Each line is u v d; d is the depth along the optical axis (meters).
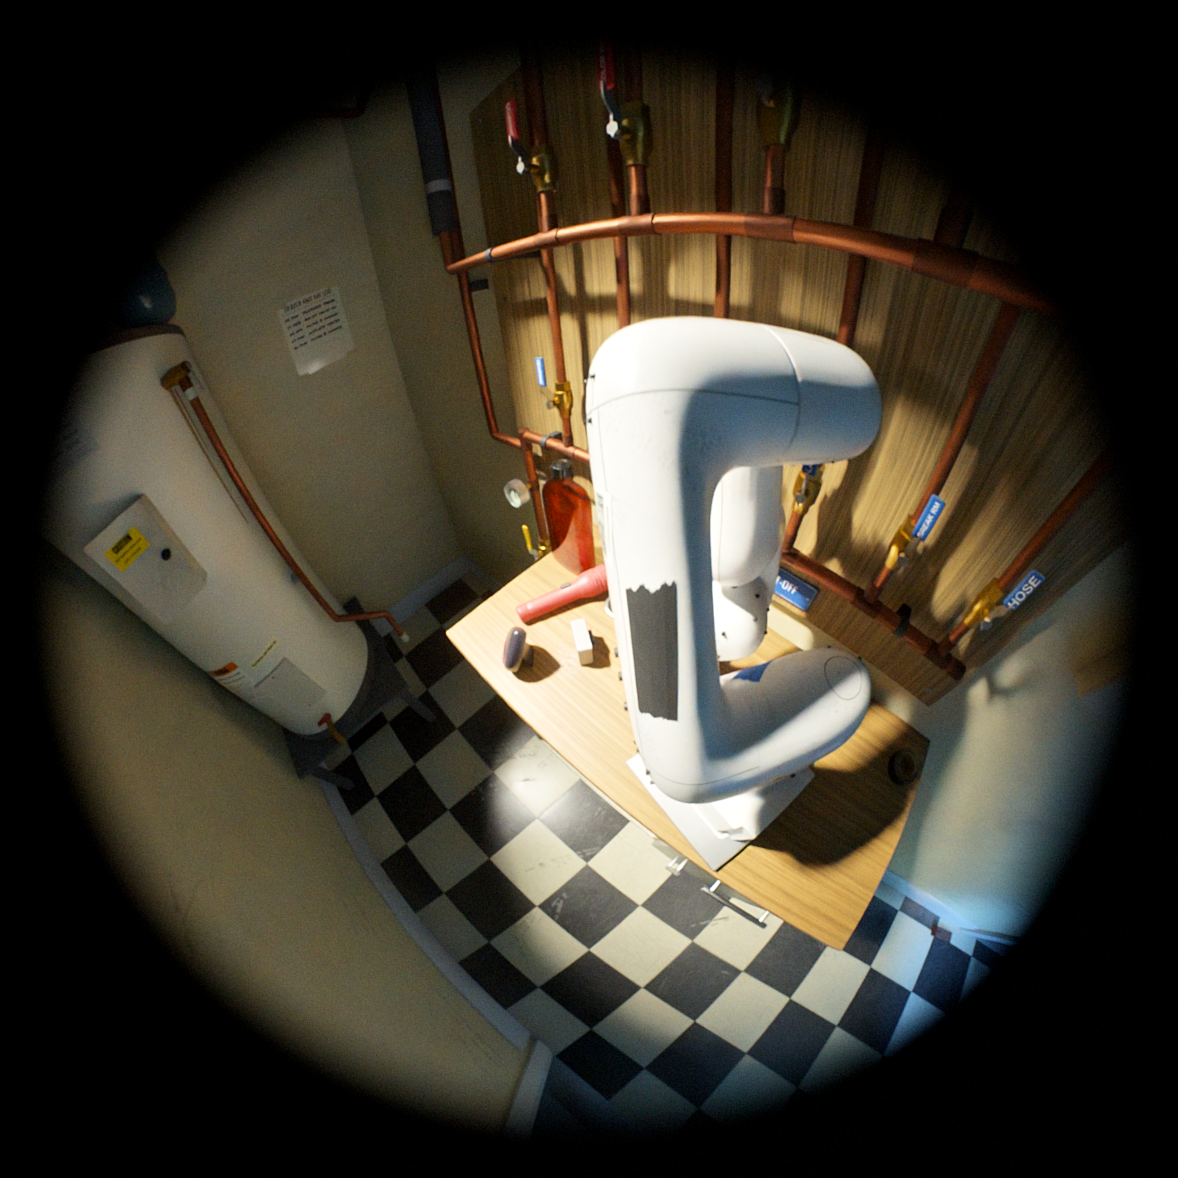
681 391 0.114
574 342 0.460
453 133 0.232
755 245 0.203
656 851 0.928
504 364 0.630
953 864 0.382
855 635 0.410
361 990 0.318
